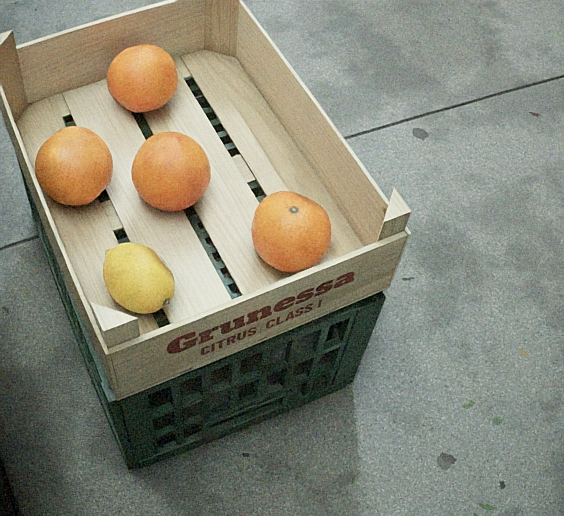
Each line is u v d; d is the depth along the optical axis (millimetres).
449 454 971
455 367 1039
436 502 934
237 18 924
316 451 957
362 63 1338
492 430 994
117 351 648
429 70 1347
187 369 748
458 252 1142
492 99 1326
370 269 764
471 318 1083
